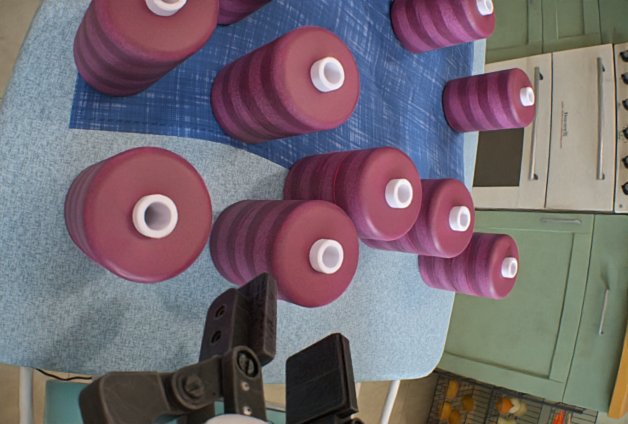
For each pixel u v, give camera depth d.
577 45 1.317
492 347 1.367
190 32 0.153
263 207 0.212
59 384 0.185
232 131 0.232
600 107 1.157
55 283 0.185
